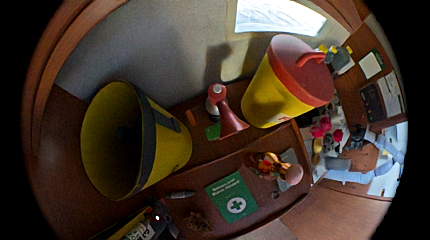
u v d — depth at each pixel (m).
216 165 0.403
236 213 0.347
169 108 0.451
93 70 0.134
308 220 0.601
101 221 0.091
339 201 0.462
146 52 0.193
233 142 0.420
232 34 0.231
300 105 0.178
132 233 0.105
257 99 0.279
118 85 0.150
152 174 0.139
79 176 0.100
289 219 0.813
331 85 0.140
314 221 0.525
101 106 0.162
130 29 0.121
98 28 0.070
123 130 0.212
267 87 0.214
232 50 0.296
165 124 0.176
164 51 0.216
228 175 0.389
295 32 0.246
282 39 0.160
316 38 0.267
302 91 0.140
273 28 0.240
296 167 0.150
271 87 0.202
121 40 0.129
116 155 0.223
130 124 0.295
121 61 0.172
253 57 0.358
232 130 0.208
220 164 0.404
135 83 0.256
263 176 0.235
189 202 0.371
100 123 0.175
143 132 0.117
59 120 0.075
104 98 0.157
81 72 0.109
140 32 0.140
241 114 0.442
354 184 0.441
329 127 0.433
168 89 0.359
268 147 0.413
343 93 0.499
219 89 0.224
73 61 0.072
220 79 0.432
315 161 0.448
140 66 0.218
